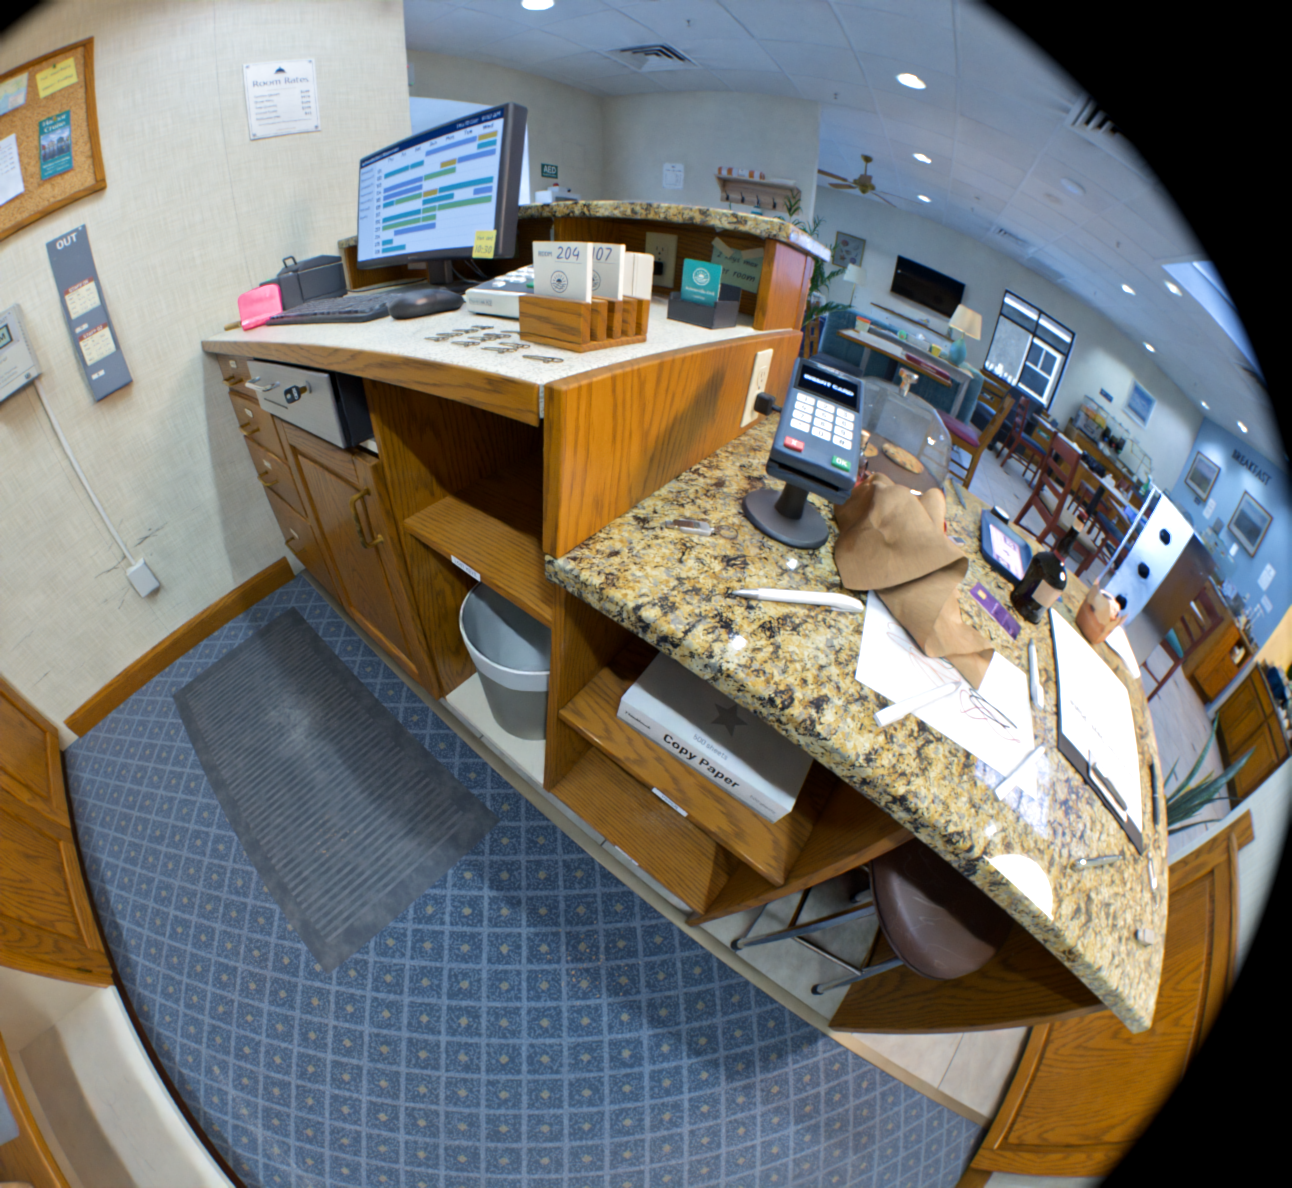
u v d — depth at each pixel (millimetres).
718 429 493
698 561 382
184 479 1060
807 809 531
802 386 327
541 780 922
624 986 730
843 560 370
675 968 743
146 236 553
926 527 291
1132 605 565
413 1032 677
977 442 1613
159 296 692
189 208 579
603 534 409
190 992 671
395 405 551
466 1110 566
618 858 912
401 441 594
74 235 401
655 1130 511
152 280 649
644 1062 617
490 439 715
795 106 1236
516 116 368
